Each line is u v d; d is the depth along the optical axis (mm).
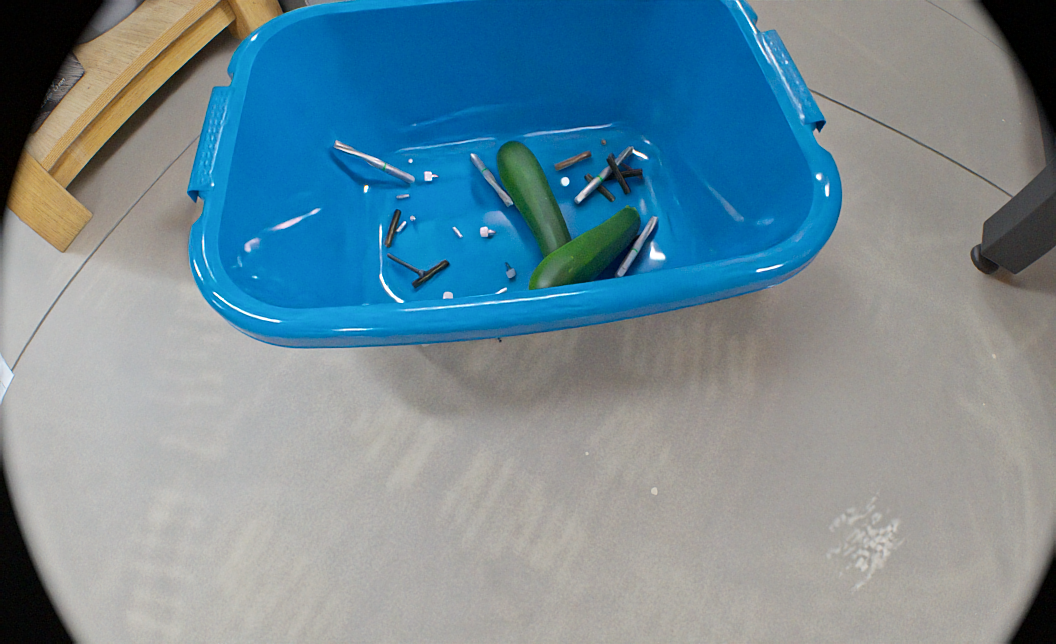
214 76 693
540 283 458
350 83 518
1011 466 479
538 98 573
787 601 436
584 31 515
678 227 563
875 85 695
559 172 612
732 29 452
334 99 519
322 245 495
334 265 509
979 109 690
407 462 483
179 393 506
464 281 554
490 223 583
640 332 537
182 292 552
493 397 508
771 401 509
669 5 491
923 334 539
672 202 574
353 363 521
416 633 426
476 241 574
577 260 471
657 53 533
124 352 523
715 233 505
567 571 447
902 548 452
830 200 357
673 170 576
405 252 568
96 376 512
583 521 464
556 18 501
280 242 428
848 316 546
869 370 522
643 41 526
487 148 609
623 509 468
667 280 346
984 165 643
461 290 550
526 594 440
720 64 478
